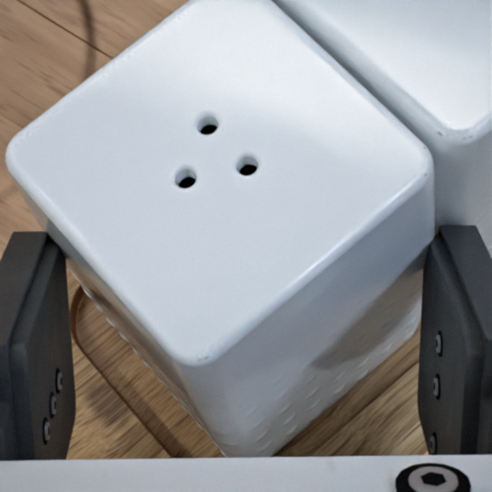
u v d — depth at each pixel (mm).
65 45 412
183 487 112
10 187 409
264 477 114
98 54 412
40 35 412
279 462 117
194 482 113
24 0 412
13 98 410
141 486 112
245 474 114
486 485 112
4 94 410
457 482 110
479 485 112
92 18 412
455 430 161
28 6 412
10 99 410
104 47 412
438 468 112
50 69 411
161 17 413
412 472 111
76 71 411
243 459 118
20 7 412
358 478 113
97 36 412
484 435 152
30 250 178
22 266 173
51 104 411
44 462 118
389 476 114
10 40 411
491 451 149
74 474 115
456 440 160
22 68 411
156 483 113
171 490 111
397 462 117
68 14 412
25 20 412
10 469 117
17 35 411
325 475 114
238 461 118
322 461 117
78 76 411
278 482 113
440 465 113
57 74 411
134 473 115
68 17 412
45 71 411
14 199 409
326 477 114
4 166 409
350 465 116
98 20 412
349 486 112
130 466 117
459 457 118
